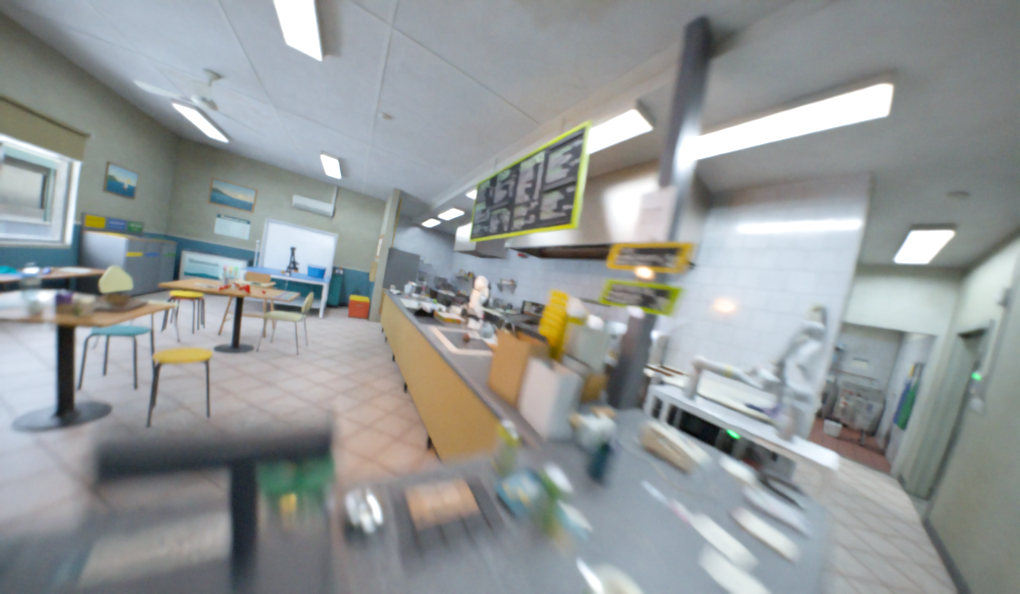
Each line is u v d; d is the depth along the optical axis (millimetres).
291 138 3772
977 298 2188
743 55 1247
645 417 1311
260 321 3917
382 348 4093
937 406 2468
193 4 1594
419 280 8941
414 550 429
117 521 331
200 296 2900
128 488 144
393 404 2496
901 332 4763
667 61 1506
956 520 1587
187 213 4673
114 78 2651
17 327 1917
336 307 6217
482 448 1188
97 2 1602
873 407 3896
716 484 815
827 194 1955
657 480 788
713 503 715
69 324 1074
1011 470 1260
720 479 849
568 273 4472
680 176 1299
